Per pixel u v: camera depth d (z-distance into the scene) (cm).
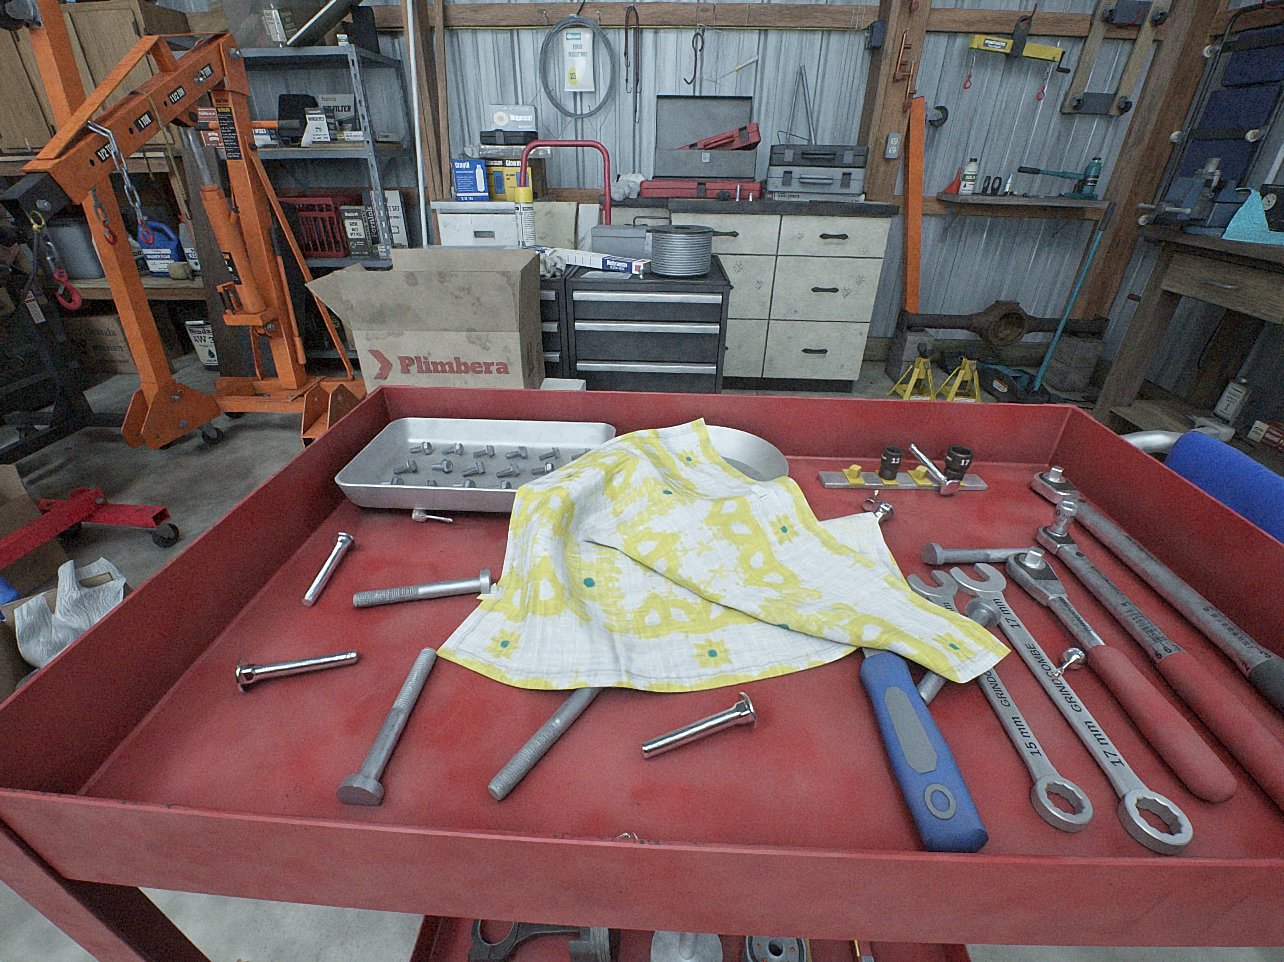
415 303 131.4
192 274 286.3
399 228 291.3
